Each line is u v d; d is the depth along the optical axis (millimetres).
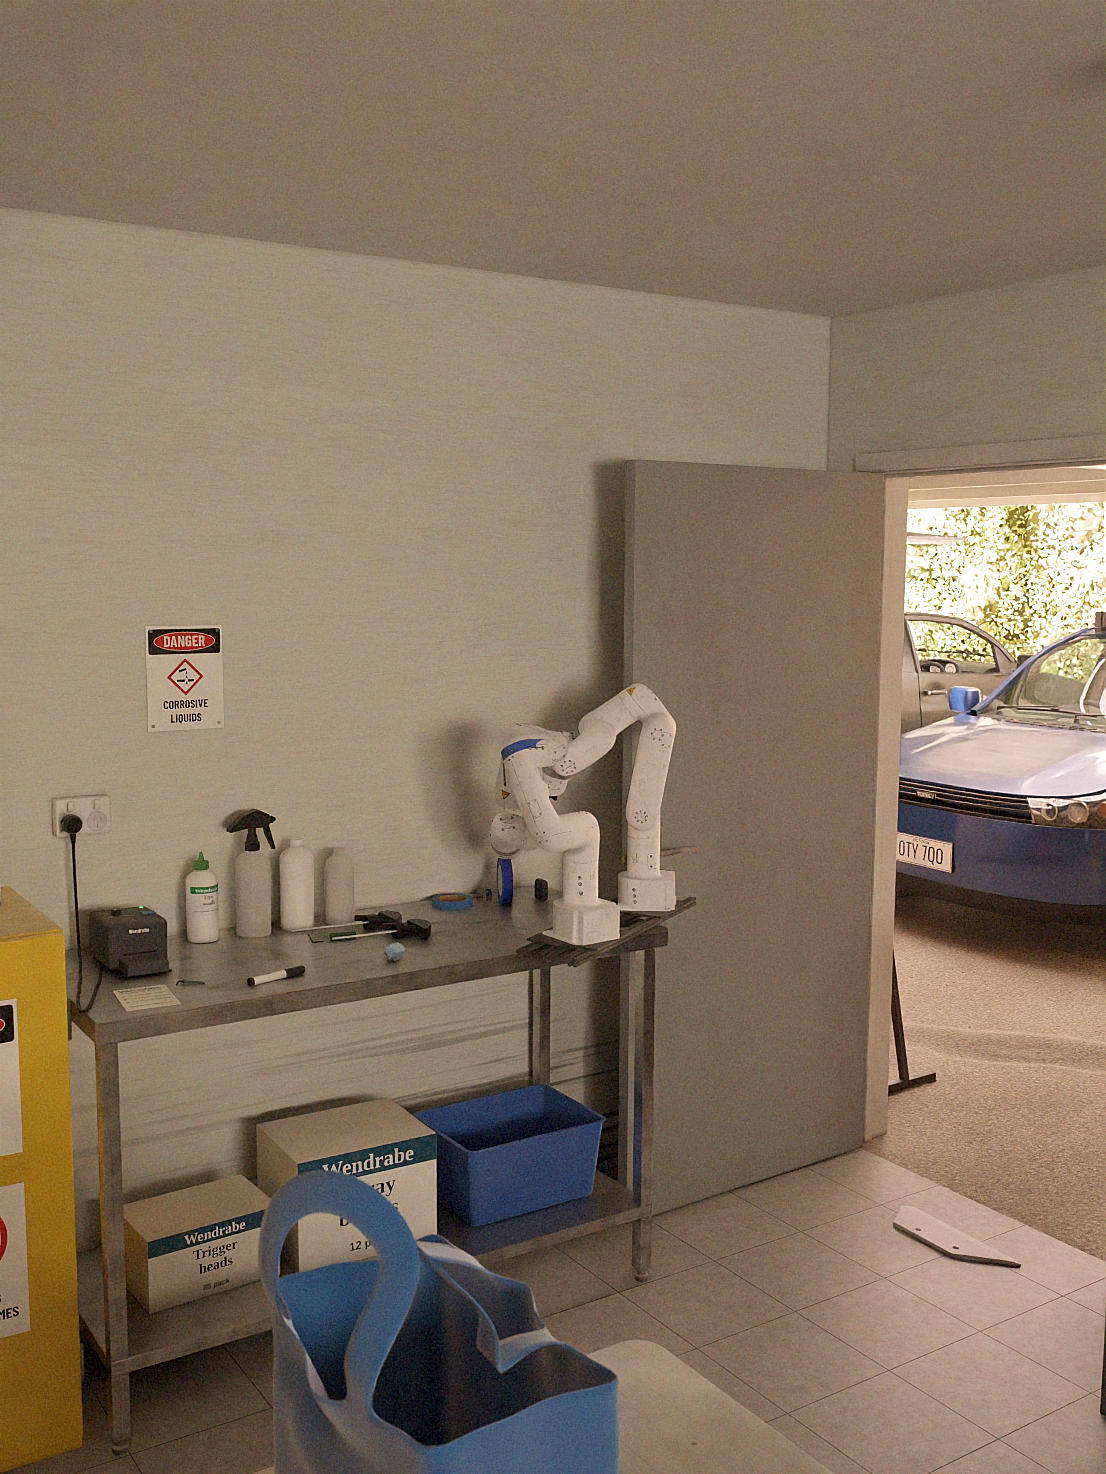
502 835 3344
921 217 3046
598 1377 1383
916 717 10230
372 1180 3233
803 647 4010
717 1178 4019
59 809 3140
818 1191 4067
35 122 2414
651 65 2129
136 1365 2839
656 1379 1806
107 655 3200
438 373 3579
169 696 3283
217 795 3373
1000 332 3760
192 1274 3046
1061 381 3612
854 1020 4285
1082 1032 5470
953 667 11004
